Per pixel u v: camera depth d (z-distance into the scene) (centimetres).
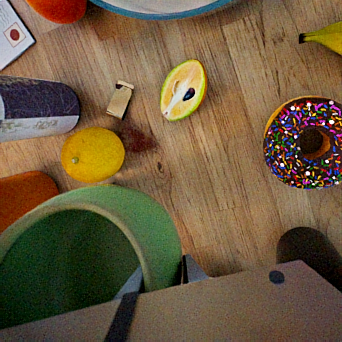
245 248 27.3
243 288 7.5
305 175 20.6
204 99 26.3
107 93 28.4
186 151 27.3
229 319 6.2
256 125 25.6
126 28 27.1
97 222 17.1
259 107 25.3
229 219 27.2
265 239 26.7
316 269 18.1
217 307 6.7
